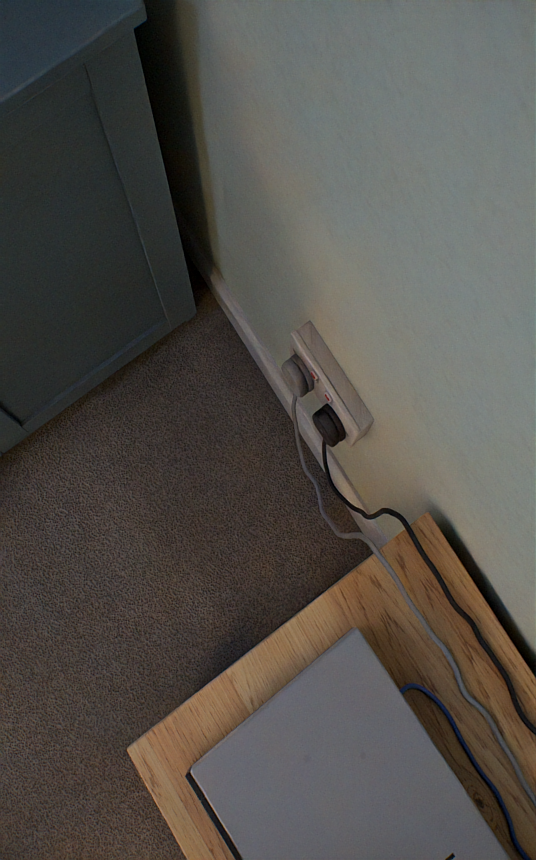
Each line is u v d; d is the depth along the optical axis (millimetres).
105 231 1090
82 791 1459
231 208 1151
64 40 748
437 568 975
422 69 500
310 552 1526
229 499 1543
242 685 955
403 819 881
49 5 754
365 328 889
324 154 722
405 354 815
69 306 1200
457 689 953
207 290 1611
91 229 1063
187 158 1233
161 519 1538
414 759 890
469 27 436
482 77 449
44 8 753
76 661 1496
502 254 534
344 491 1471
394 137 583
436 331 709
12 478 1552
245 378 1581
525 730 945
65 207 984
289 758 891
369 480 1302
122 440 1563
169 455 1557
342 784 887
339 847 876
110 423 1568
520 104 432
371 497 1362
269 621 1506
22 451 1560
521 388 617
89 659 1497
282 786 887
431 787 886
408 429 949
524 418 641
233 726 947
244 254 1236
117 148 937
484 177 503
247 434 1563
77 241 1065
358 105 608
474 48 442
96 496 1545
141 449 1560
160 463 1555
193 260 1603
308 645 962
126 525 1536
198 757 942
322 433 1123
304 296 1049
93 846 1444
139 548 1529
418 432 919
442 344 713
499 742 938
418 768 889
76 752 1470
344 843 877
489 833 878
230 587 1516
